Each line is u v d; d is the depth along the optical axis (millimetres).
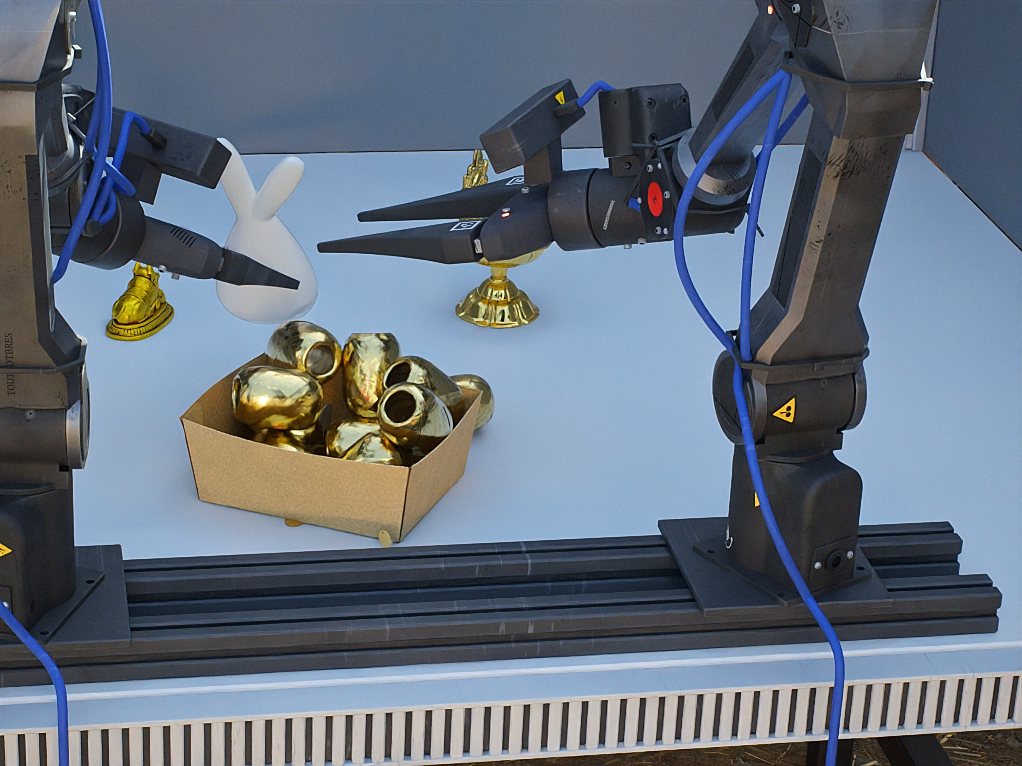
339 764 1631
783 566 1692
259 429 1897
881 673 1685
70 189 1690
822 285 1611
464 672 1657
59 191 1674
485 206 1948
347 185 2480
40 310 1526
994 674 1694
